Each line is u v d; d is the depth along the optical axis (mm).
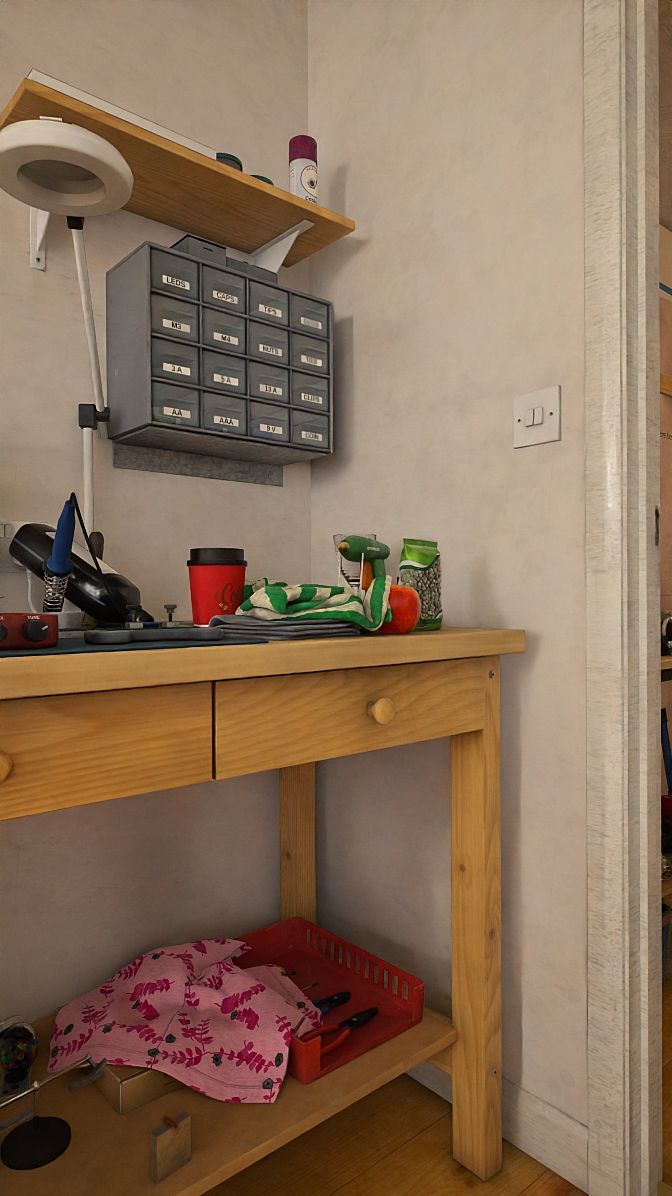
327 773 1617
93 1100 1036
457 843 1197
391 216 1454
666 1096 1359
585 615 1145
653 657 1120
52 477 1281
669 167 2348
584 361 1142
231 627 979
